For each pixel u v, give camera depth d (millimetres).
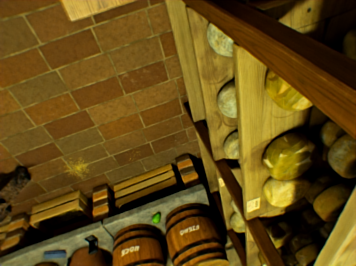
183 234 1557
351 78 255
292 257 1403
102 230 1671
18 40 1157
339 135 654
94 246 1677
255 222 974
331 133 669
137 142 1775
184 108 1691
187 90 1318
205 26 778
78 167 1780
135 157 1866
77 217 2009
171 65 1461
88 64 1327
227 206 1553
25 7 1083
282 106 524
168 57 1425
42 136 1533
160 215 1687
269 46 361
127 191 1915
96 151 1727
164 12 1260
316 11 471
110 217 1682
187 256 1469
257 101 583
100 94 1458
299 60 306
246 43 433
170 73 1492
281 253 1199
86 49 1273
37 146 1571
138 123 1668
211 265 1476
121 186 1965
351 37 503
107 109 1535
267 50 372
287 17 463
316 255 1148
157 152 1895
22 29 1133
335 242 370
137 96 1533
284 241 1066
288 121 661
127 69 1403
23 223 1848
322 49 308
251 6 475
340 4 476
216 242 1536
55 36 1191
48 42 1201
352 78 255
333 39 526
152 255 1567
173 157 1980
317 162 842
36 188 1798
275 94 510
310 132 720
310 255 1157
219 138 1130
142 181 1979
